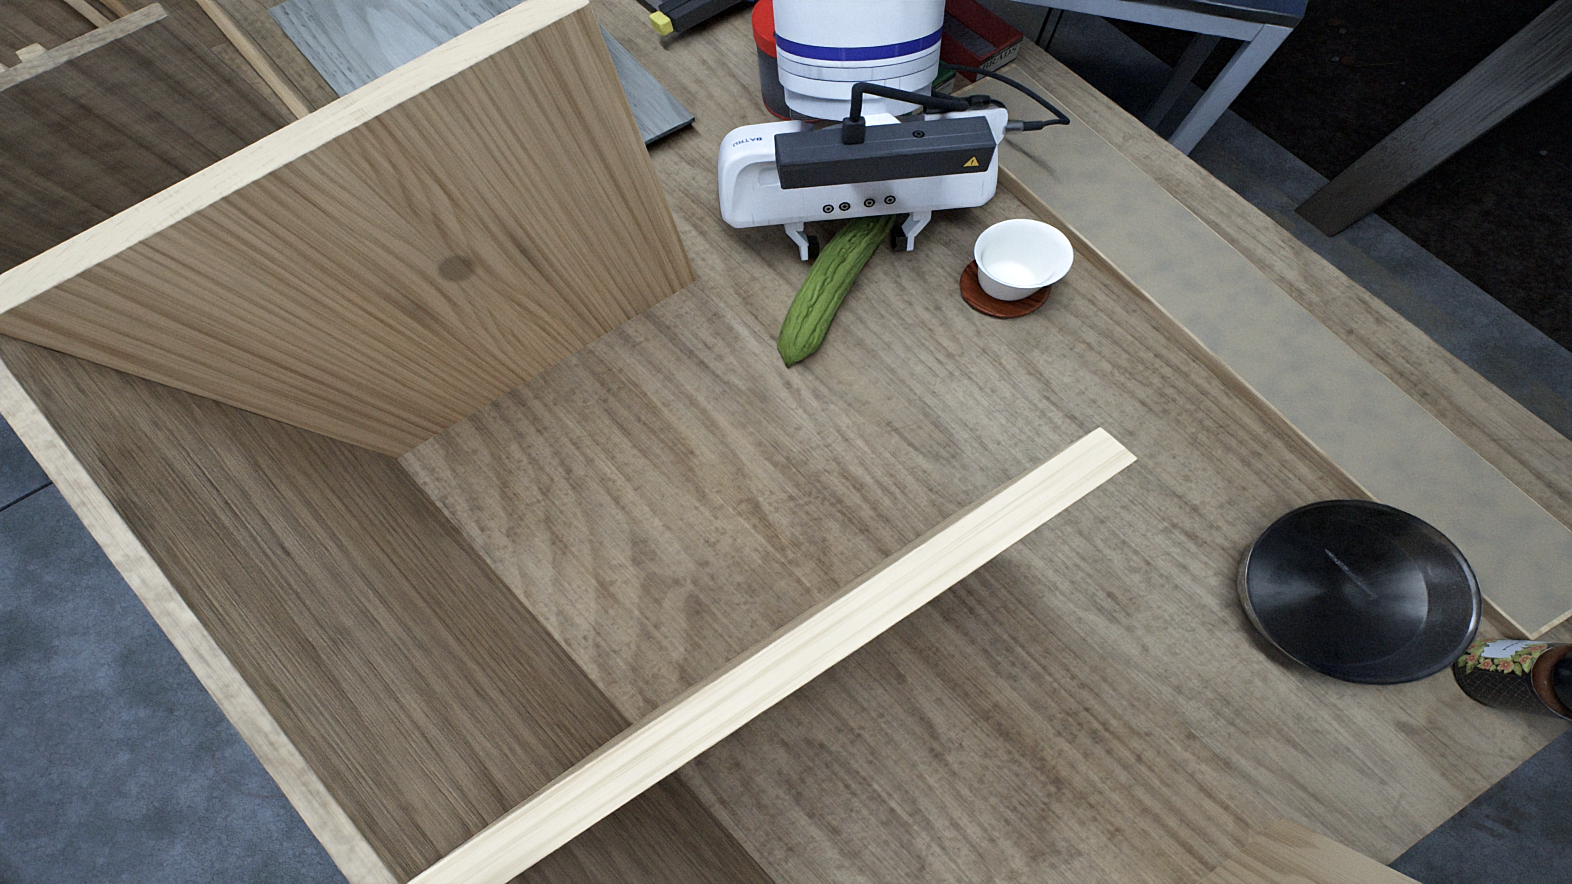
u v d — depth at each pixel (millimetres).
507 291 458
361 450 515
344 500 424
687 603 527
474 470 558
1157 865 474
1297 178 1500
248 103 398
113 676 1319
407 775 271
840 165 425
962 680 508
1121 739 494
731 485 548
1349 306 581
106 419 300
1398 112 1536
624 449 558
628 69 632
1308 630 508
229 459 354
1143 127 630
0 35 581
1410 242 1456
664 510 545
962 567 245
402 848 239
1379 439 534
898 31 411
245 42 604
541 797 231
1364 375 547
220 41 668
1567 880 1165
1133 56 1589
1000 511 249
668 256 534
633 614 526
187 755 1280
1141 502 547
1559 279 1432
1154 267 575
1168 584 531
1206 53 1146
